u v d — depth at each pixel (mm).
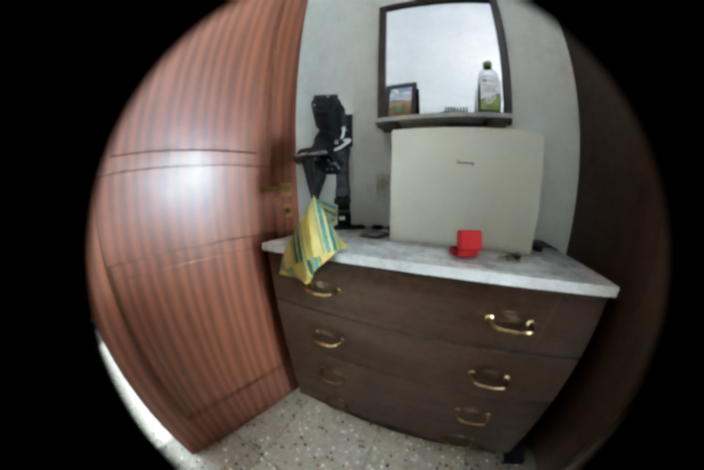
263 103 549
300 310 599
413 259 428
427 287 422
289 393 863
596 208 459
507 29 462
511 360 393
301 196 1036
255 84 498
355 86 767
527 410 408
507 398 421
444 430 535
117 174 247
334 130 432
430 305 431
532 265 393
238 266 608
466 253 443
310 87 839
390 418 607
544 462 376
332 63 764
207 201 485
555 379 359
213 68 367
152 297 382
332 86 801
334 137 431
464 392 467
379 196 879
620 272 339
